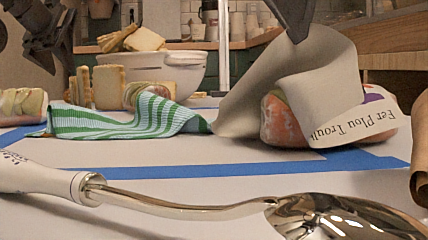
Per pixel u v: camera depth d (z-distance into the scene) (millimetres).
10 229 178
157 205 165
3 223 186
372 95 351
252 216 196
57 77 2534
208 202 219
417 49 724
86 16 3180
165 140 418
